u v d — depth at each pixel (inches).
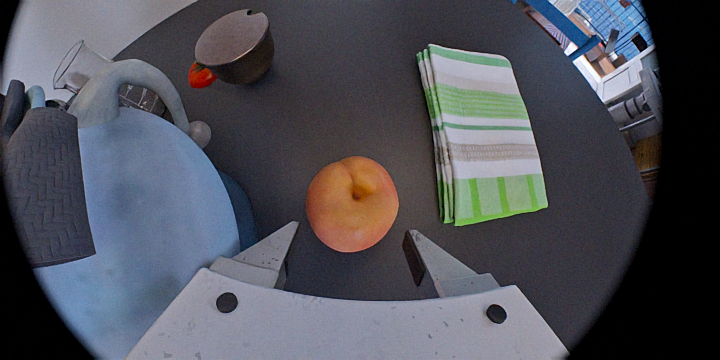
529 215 5.96
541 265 4.90
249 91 9.49
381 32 10.63
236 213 6.46
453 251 5.94
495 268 5.35
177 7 13.97
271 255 2.85
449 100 7.66
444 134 7.13
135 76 3.05
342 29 10.89
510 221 6.03
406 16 11.21
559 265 4.63
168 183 2.64
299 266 6.20
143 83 3.33
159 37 12.87
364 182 4.82
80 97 2.03
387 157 7.71
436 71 8.05
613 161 5.86
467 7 11.69
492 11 11.57
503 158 6.60
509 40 10.21
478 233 6.07
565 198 5.87
